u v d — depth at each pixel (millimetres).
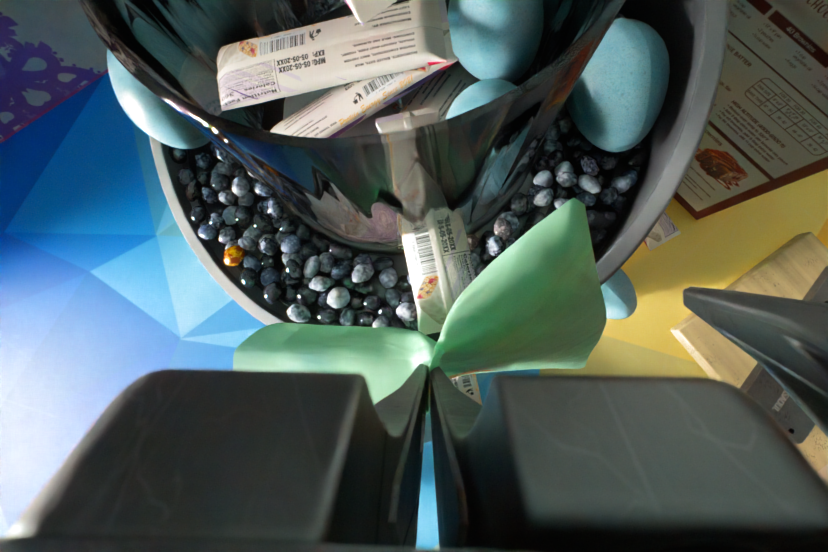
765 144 316
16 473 435
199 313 450
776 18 256
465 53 220
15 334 459
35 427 441
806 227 426
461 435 55
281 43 208
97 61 488
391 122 237
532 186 270
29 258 473
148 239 468
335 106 244
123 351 449
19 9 401
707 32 179
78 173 486
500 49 210
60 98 498
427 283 217
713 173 374
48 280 467
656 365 413
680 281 425
